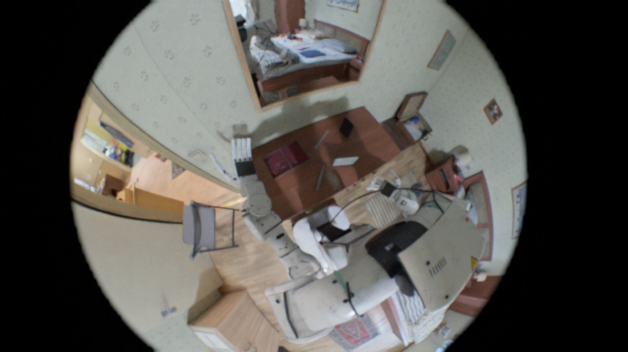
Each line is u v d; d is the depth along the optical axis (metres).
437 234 0.087
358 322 1.058
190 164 0.627
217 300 1.043
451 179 1.170
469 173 0.991
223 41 0.239
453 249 0.066
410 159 1.800
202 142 0.571
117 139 0.897
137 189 0.795
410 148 1.862
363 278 0.156
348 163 0.785
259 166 0.808
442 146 1.409
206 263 1.246
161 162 1.833
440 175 1.399
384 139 0.867
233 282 1.303
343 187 0.766
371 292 0.136
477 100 0.465
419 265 0.080
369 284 0.145
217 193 1.664
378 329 0.945
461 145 1.034
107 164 0.961
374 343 0.802
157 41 0.095
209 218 1.154
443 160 1.438
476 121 0.626
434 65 0.611
